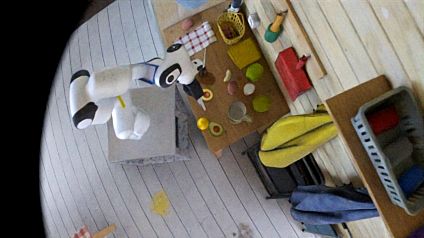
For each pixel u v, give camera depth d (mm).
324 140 1122
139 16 1770
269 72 1562
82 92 571
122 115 884
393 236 831
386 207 819
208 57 1393
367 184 793
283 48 1284
